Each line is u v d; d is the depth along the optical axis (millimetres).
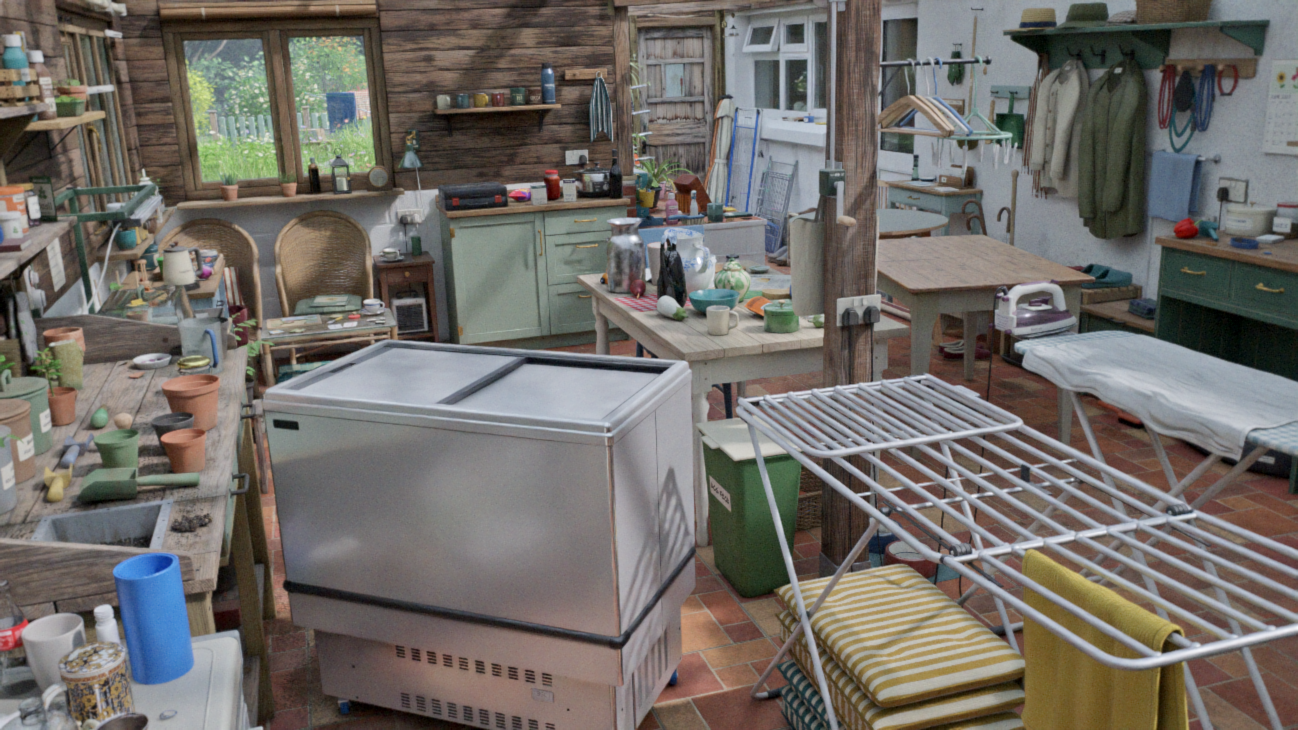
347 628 2887
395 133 6665
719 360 3841
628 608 2616
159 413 2782
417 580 2756
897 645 2522
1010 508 4246
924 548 1932
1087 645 1550
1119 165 5417
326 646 2983
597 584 2559
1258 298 4318
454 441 2602
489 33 6684
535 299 6682
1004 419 2590
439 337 7052
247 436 3420
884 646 2526
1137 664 1495
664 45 10445
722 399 5701
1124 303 5480
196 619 1893
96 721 1465
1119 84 5425
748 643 3340
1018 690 2475
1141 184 5437
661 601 2832
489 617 2699
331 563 2848
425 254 6750
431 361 3048
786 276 4844
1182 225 4669
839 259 3354
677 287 4290
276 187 6562
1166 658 1506
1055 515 4166
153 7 6107
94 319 3253
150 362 3190
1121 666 1500
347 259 6765
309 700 3119
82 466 2425
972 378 5844
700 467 3915
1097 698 1718
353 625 2877
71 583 1805
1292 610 3421
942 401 2700
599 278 5008
